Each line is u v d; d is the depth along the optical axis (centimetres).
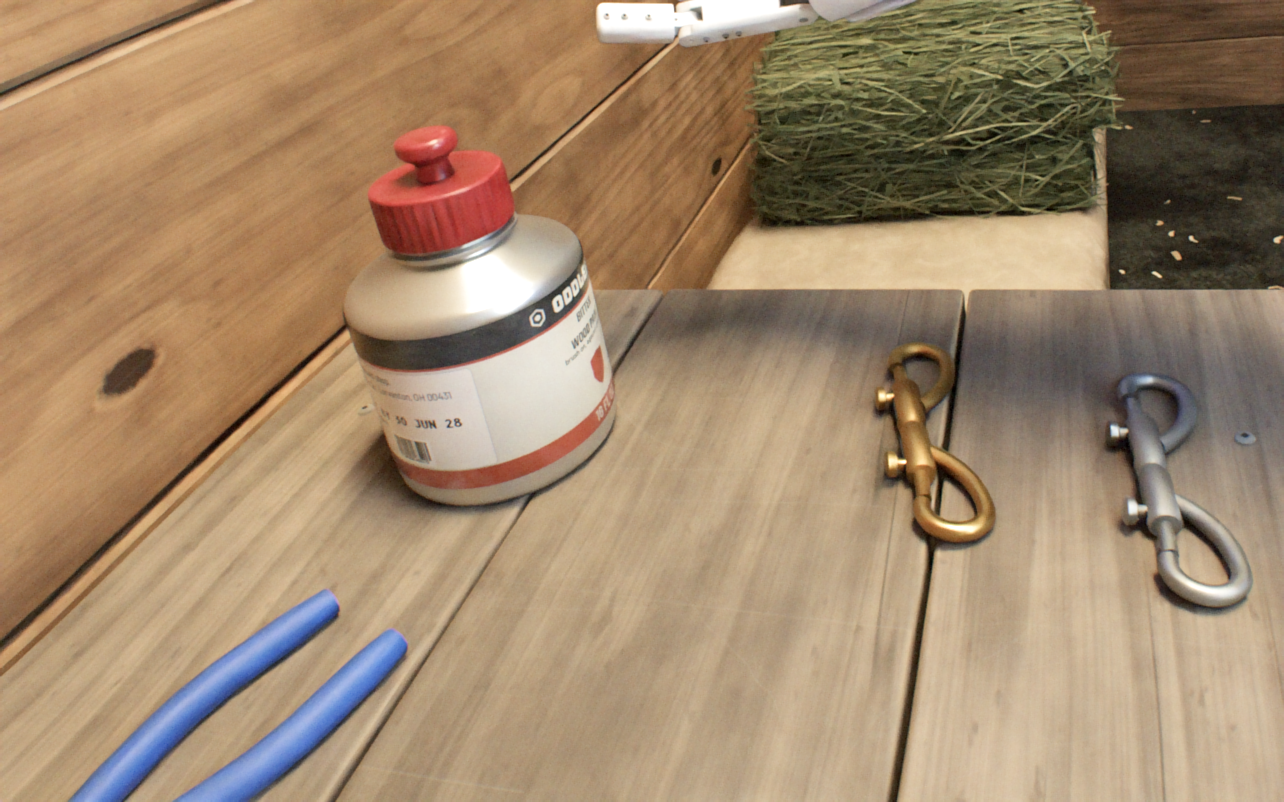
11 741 30.6
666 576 33.9
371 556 36.8
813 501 36.2
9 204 38.7
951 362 41.7
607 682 30.3
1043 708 27.5
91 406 41.9
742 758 27.4
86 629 34.7
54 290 40.5
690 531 35.7
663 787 26.9
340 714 29.7
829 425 39.9
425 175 37.0
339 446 43.5
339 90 57.9
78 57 42.3
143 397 44.6
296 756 28.4
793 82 106.4
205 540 38.7
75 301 41.5
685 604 32.7
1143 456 34.5
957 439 38.2
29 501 38.7
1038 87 99.8
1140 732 26.3
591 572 34.6
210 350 48.5
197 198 48.1
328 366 49.8
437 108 66.7
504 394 36.6
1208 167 233.6
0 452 37.7
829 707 28.5
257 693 31.3
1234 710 26.4
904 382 40.0
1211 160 236.8
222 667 31.1
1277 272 189.3
